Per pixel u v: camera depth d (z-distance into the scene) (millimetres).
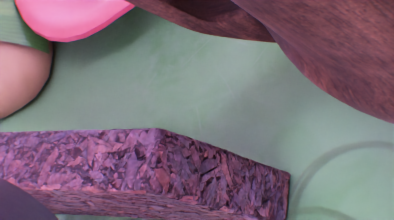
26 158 329
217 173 320
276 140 375
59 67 459
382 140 347
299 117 371
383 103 259
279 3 203
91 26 420
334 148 358
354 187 349
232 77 396
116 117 429
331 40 222
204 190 313
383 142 347
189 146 307
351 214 347
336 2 198
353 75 249
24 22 453
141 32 433
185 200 305
